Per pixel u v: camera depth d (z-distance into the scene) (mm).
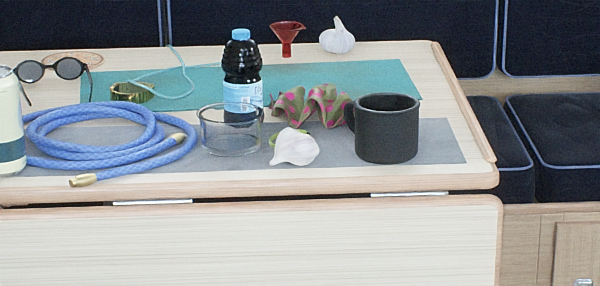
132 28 3093
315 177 2081
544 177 2838
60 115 2264
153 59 2563
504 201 2840
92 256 2073
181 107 2335
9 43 3086
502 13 3146
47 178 2087
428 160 2132
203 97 2376
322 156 2150
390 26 3119
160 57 2572
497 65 3215
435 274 2119
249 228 2068
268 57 2567
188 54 2586
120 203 2066
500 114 3077
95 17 3074
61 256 2071
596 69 3200
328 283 2115
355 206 2063
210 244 2076
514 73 3193
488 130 2985
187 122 2247
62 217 2044
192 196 2073
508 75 3196
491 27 3141
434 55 2569
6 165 2073
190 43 3115
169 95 2386
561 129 2986
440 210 2073
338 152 2163
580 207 2833
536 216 2836
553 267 2874
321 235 2080
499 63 3200
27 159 2122
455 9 3113
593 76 3277
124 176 2091
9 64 2545
